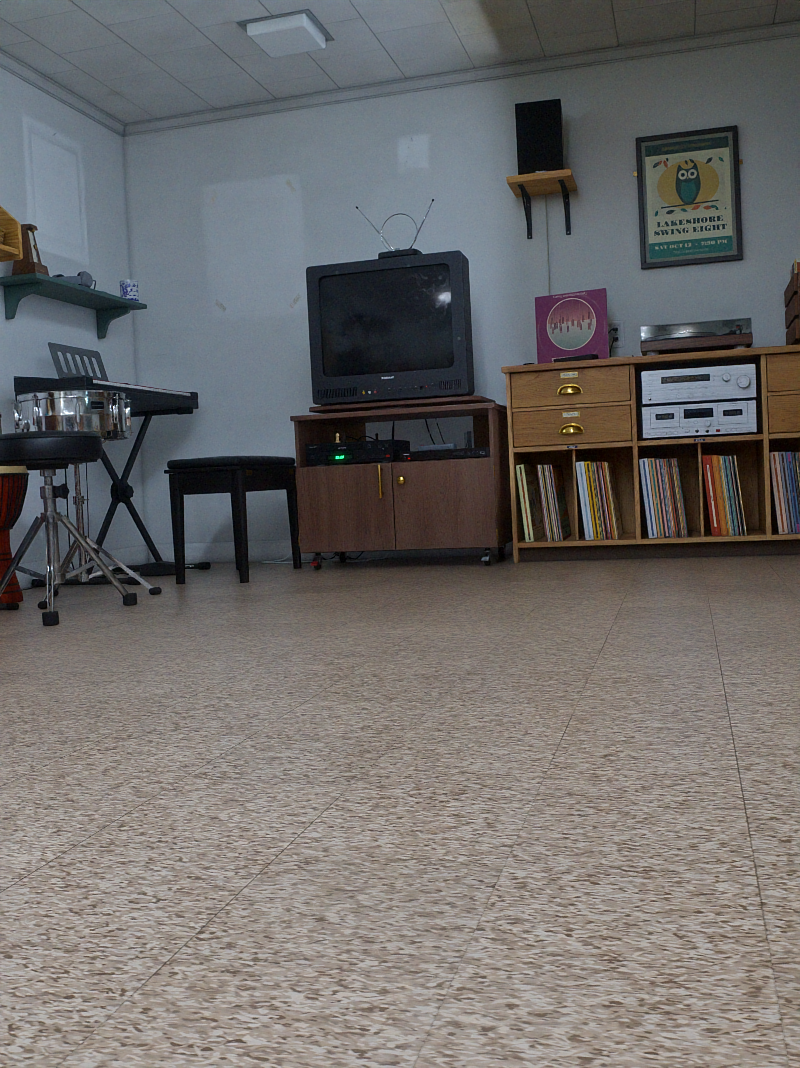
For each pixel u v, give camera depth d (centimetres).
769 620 237.6
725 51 428.2
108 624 289.6
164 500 510.6
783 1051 63.9
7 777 136.1
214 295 496.6
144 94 463.6
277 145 483.3
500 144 455.6
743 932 80.6
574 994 72.5
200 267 497.6
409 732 150.3
